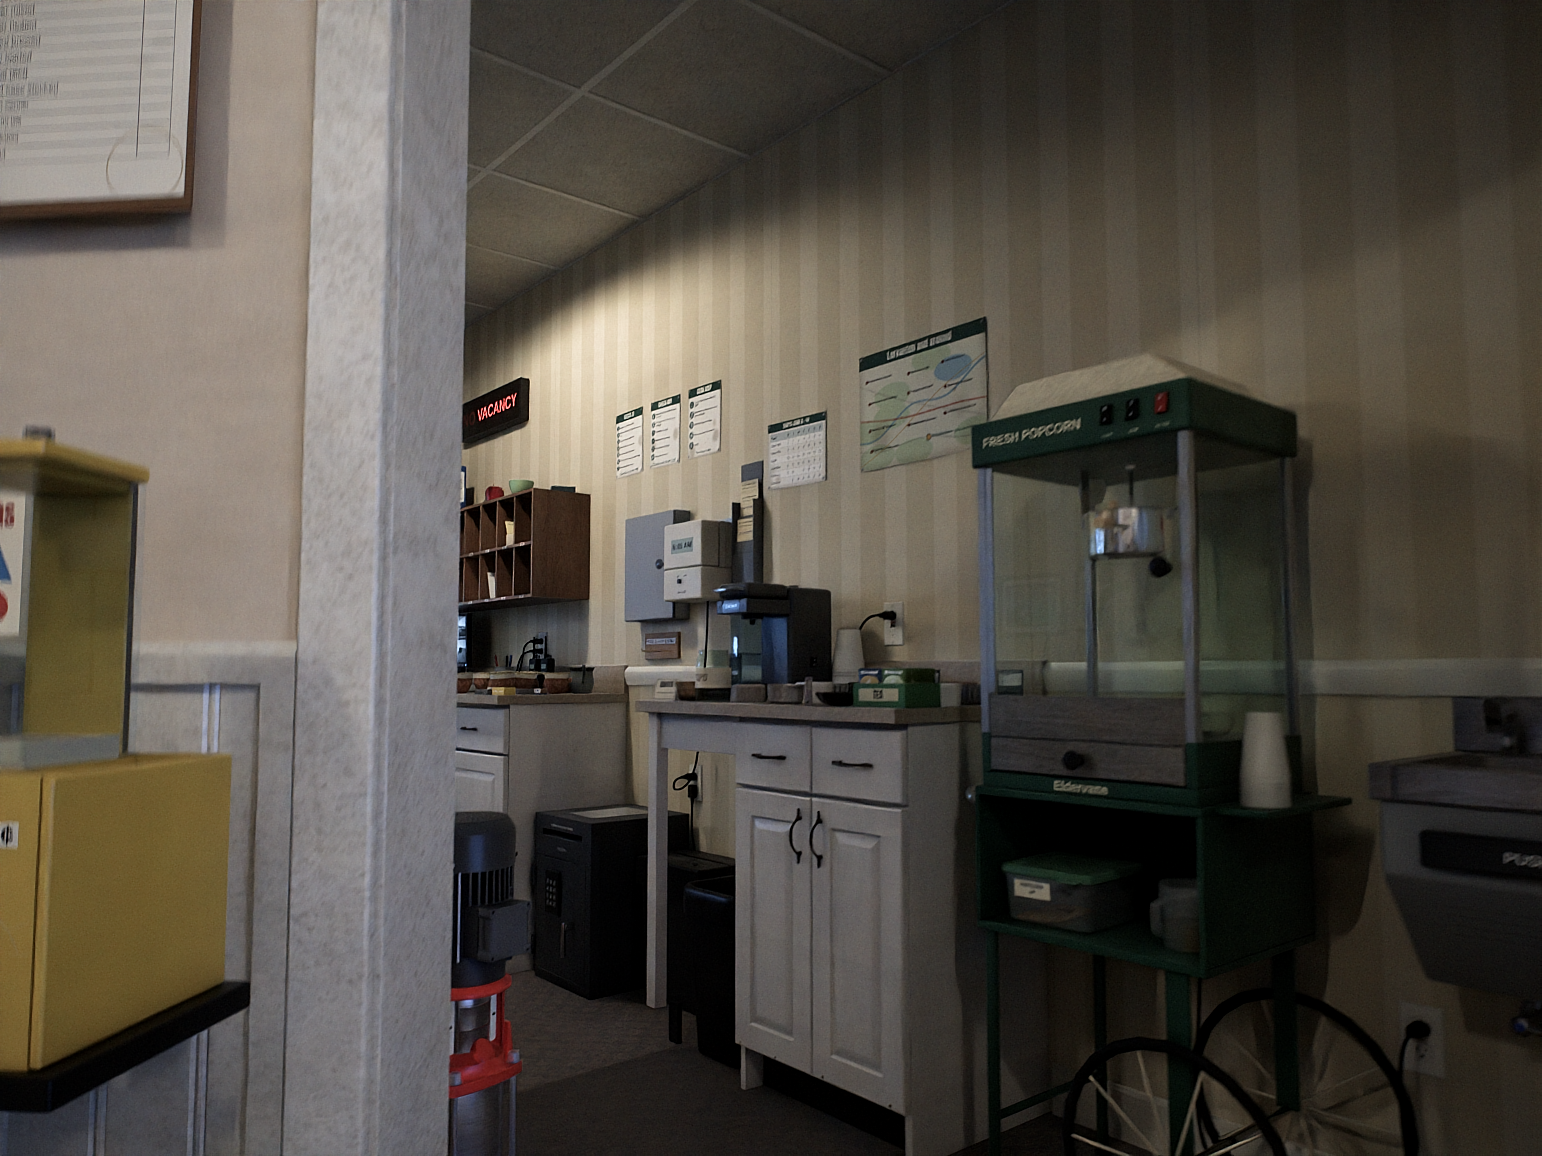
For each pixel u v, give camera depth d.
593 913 3.221
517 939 1.726
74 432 0.962
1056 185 2.485
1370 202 1.949
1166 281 2.257
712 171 3.485
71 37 0.957
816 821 2.310
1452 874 1.493
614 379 3.982
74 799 0.651
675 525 3.401
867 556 2.910
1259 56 2.122
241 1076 0.901
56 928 0.636
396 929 0.929
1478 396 1.802
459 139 1.085
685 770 3.521
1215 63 2.194
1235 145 2.153
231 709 0.925
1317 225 2.020
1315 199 2.025
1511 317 1.770
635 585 3.682
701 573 3.283
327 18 0.950
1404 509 1.882
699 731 2.700
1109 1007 2.284
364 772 0.898
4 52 0.962
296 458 0.941
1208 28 2.209
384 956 0.906
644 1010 3.100
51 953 0.632
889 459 2.858
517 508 4.046
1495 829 1.455
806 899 2.341
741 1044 2.492
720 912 2.651
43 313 0.973
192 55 0.945
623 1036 2.878
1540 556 1.724
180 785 0.750
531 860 3.551
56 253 0.976
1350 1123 1.906
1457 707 1.796
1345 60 1.994
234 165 0.966
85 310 0.970
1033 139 2.542
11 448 0.693
